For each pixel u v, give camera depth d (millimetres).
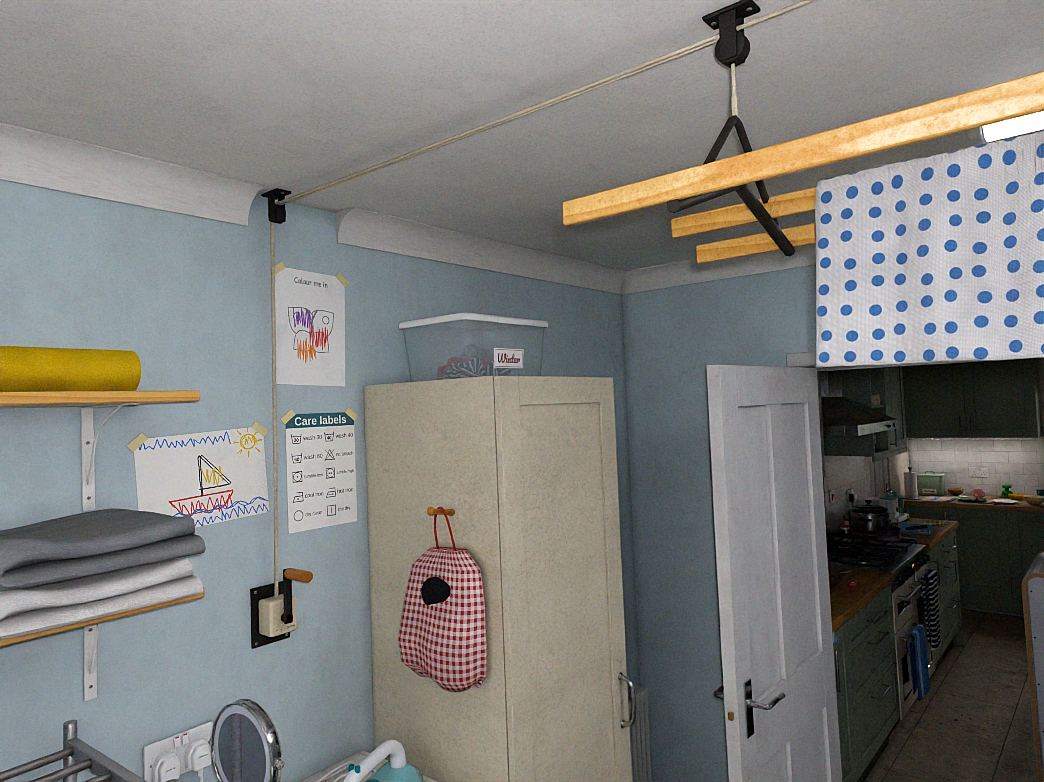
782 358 2668
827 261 1042
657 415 2994
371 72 1171
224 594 1676
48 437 1422
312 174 1650
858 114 1437
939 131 692
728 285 2798
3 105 1257
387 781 1623
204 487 1650
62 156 1438
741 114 1406
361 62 1137
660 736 2994
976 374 6406
